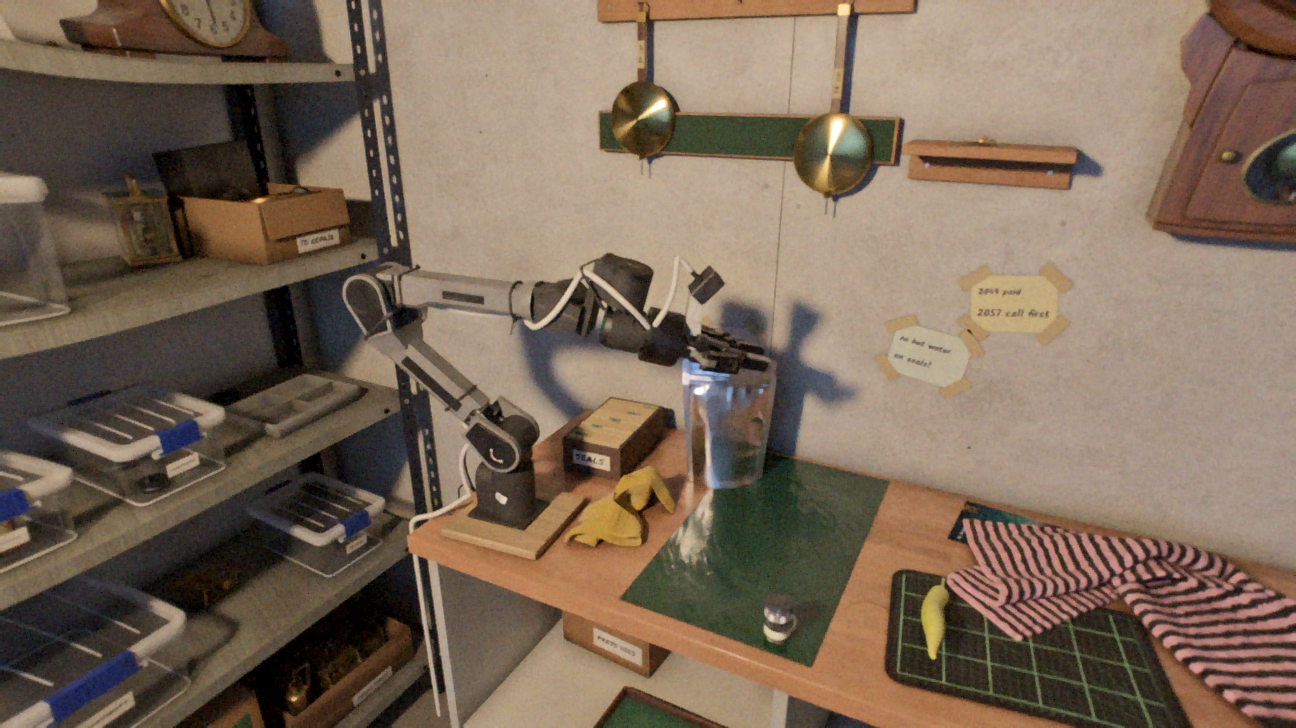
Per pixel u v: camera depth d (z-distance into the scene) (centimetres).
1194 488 104.9
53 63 97.2
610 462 123.4
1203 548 107.2
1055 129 97.9
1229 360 97.9
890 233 112.5
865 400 123.6
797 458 131.5
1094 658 85.9
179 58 145.7
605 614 95.2
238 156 145.1
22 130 128.1
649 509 116.0
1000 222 105.0
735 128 115.5
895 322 116.6
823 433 129.3
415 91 145.4
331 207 142.3
